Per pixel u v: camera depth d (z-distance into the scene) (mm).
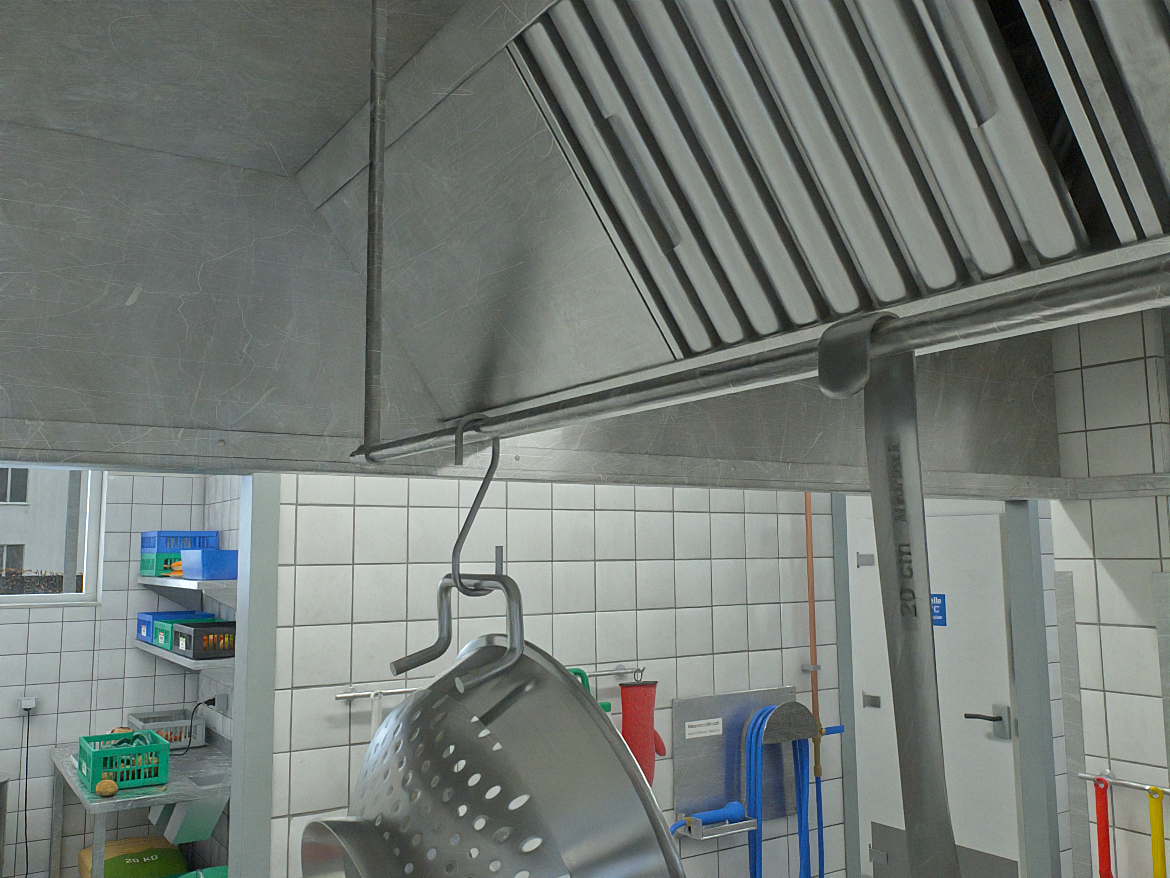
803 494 3555
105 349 1303
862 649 5588
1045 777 4137
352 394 1482
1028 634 4237
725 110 887
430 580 2739
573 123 1008
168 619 5025
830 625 3559
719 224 945
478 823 2741
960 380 2283
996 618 4812
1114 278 280
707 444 1848
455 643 2760
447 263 1313
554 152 1048
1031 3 645
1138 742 2268
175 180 1375
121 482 5380
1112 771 2313
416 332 1476
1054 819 4138
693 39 885
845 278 878
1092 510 2389
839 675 3548
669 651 3157
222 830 4895
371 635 2631
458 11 1022
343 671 2580
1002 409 2359
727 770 3218
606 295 1115
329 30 1054
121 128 1291
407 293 1432
